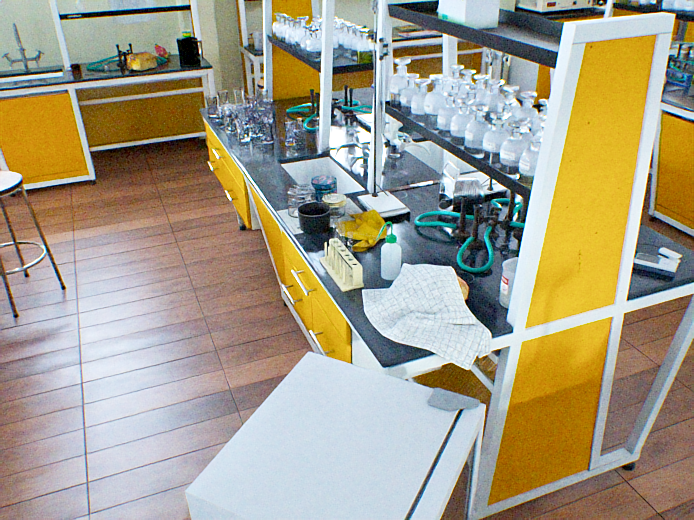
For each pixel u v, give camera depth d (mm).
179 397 2717
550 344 1831
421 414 1378
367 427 1348
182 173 4995
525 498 2138
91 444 2490
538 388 1904
